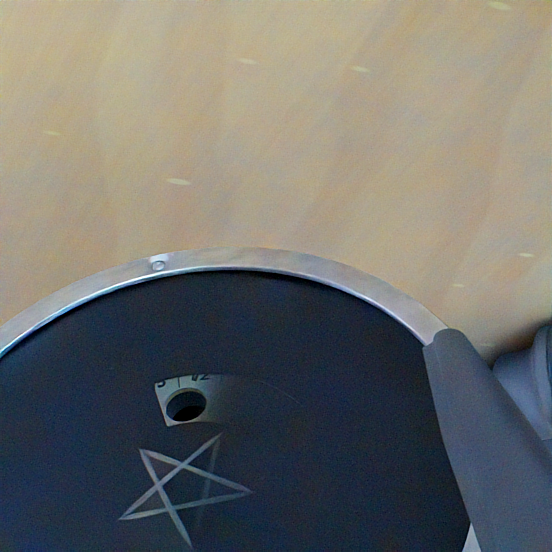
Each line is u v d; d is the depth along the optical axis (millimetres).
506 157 230
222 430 116
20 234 224
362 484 112
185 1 180
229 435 115
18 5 174
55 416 117
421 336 121
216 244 238
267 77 199
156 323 124
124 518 109
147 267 127
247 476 112
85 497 111
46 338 123
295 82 201
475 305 278
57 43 183
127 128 203
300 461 113
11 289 239
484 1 192
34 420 116
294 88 202
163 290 126
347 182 228
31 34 180
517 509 81
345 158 222
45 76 188
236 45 191
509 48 203
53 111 196
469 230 250
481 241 254
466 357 97
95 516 110
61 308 124
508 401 91
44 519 109
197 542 108
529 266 267
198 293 126
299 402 118
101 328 123
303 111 208
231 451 114
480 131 222
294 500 111
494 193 240
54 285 241
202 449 114
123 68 190
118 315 124
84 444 115
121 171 213
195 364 120
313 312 124
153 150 210
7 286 238
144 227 229
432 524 109
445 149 225
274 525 109
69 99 194
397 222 243
